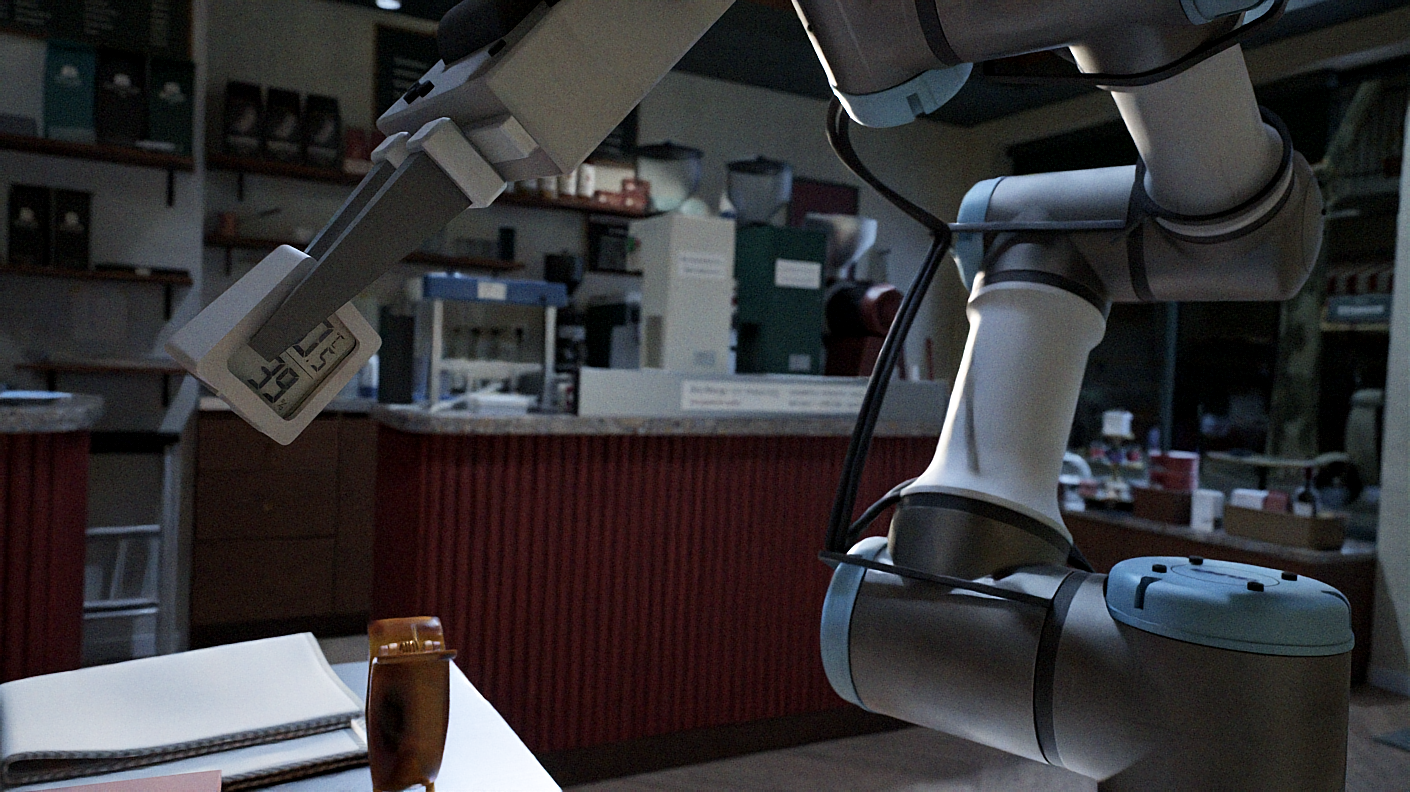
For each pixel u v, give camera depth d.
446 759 0.491
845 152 0.532
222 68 3.947
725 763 2.712
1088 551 4.450
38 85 3.228
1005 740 0.449
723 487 2.689
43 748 0.442
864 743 2.903
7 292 3.213
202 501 3.457
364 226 0.295
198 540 3.457
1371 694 3.636
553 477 2.459
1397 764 2.977
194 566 3.455
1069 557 0.503
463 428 2.317
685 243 2.714
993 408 0.513
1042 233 0.542
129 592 3.407
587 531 2.515
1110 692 0.409
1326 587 0.409
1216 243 0.480
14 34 3.184
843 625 0.489
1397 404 3.712
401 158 0.336
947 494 0.490
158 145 3.230
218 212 3.827
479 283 2.602
